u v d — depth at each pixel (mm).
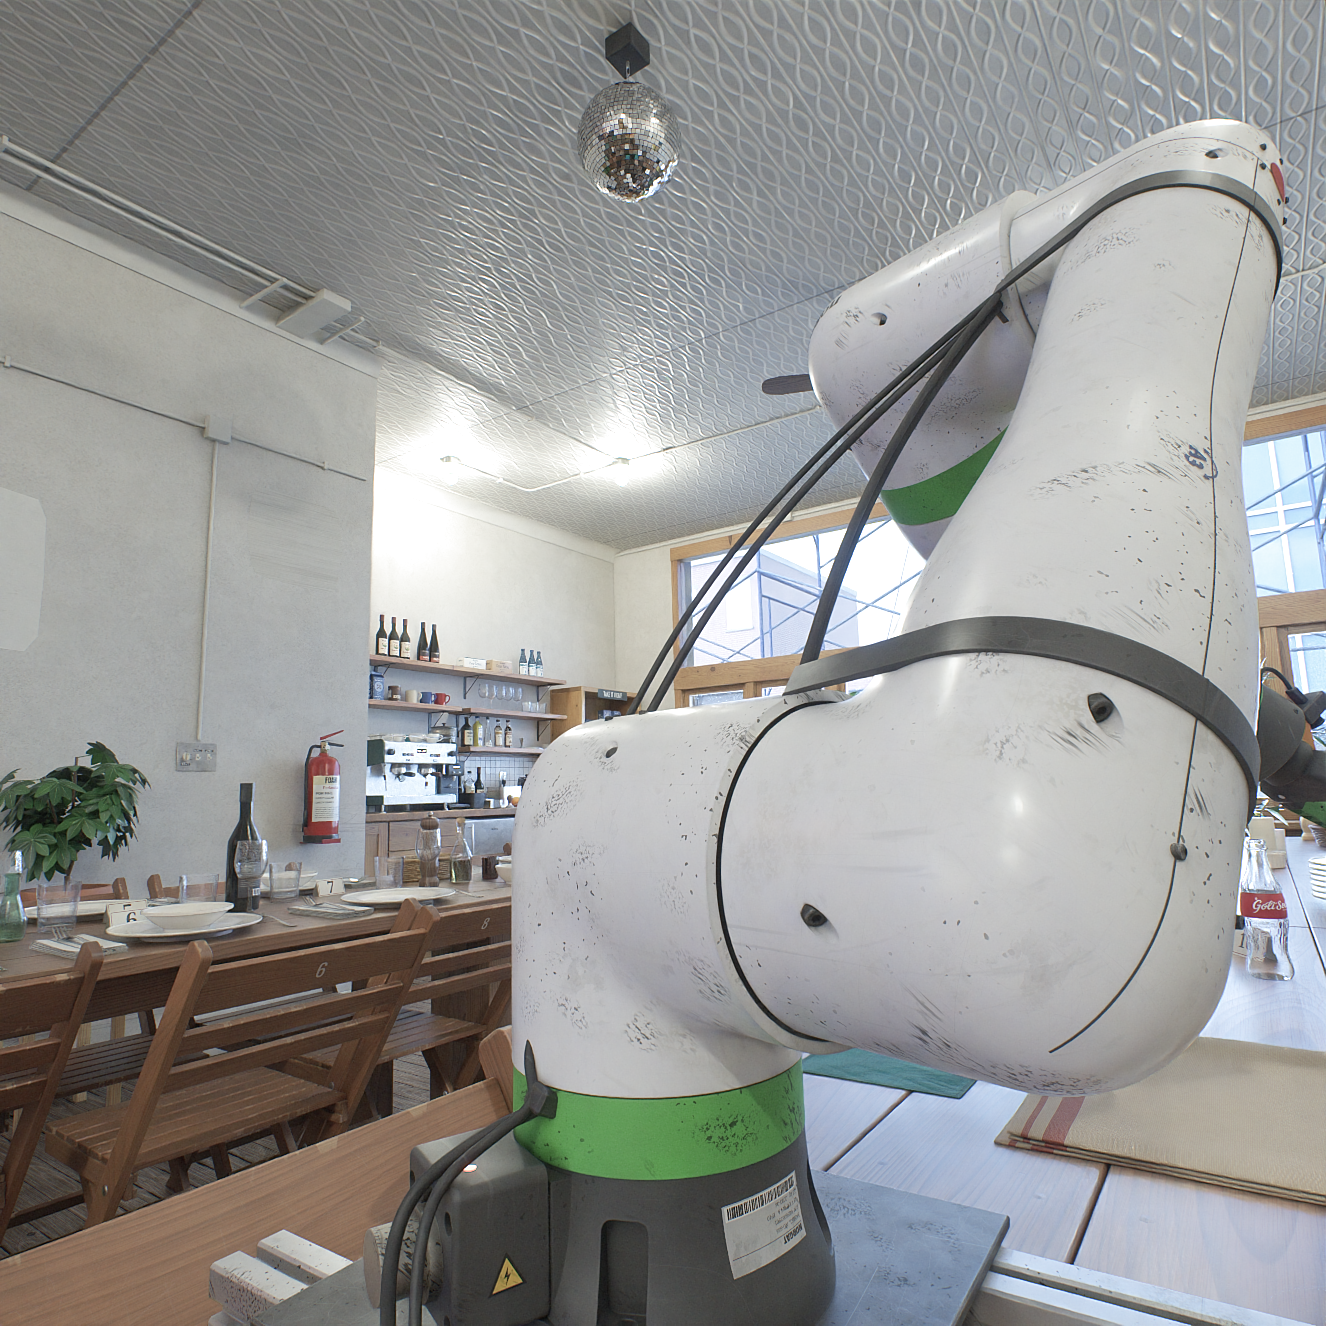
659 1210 324
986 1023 218
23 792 2635
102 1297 466
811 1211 361
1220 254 374
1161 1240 473
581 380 4657
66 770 2888
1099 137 2965
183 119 2779
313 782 3739
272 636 3789
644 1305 326
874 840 240
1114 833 214
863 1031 258
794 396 4915
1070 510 281
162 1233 503
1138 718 232
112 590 3262
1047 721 233
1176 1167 552
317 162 2992
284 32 2472
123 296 3407
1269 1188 519
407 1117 655
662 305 3952
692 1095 334
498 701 6630
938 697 254
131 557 3332
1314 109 2849
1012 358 505
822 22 2490
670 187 3171
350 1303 357
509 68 2624
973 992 218
